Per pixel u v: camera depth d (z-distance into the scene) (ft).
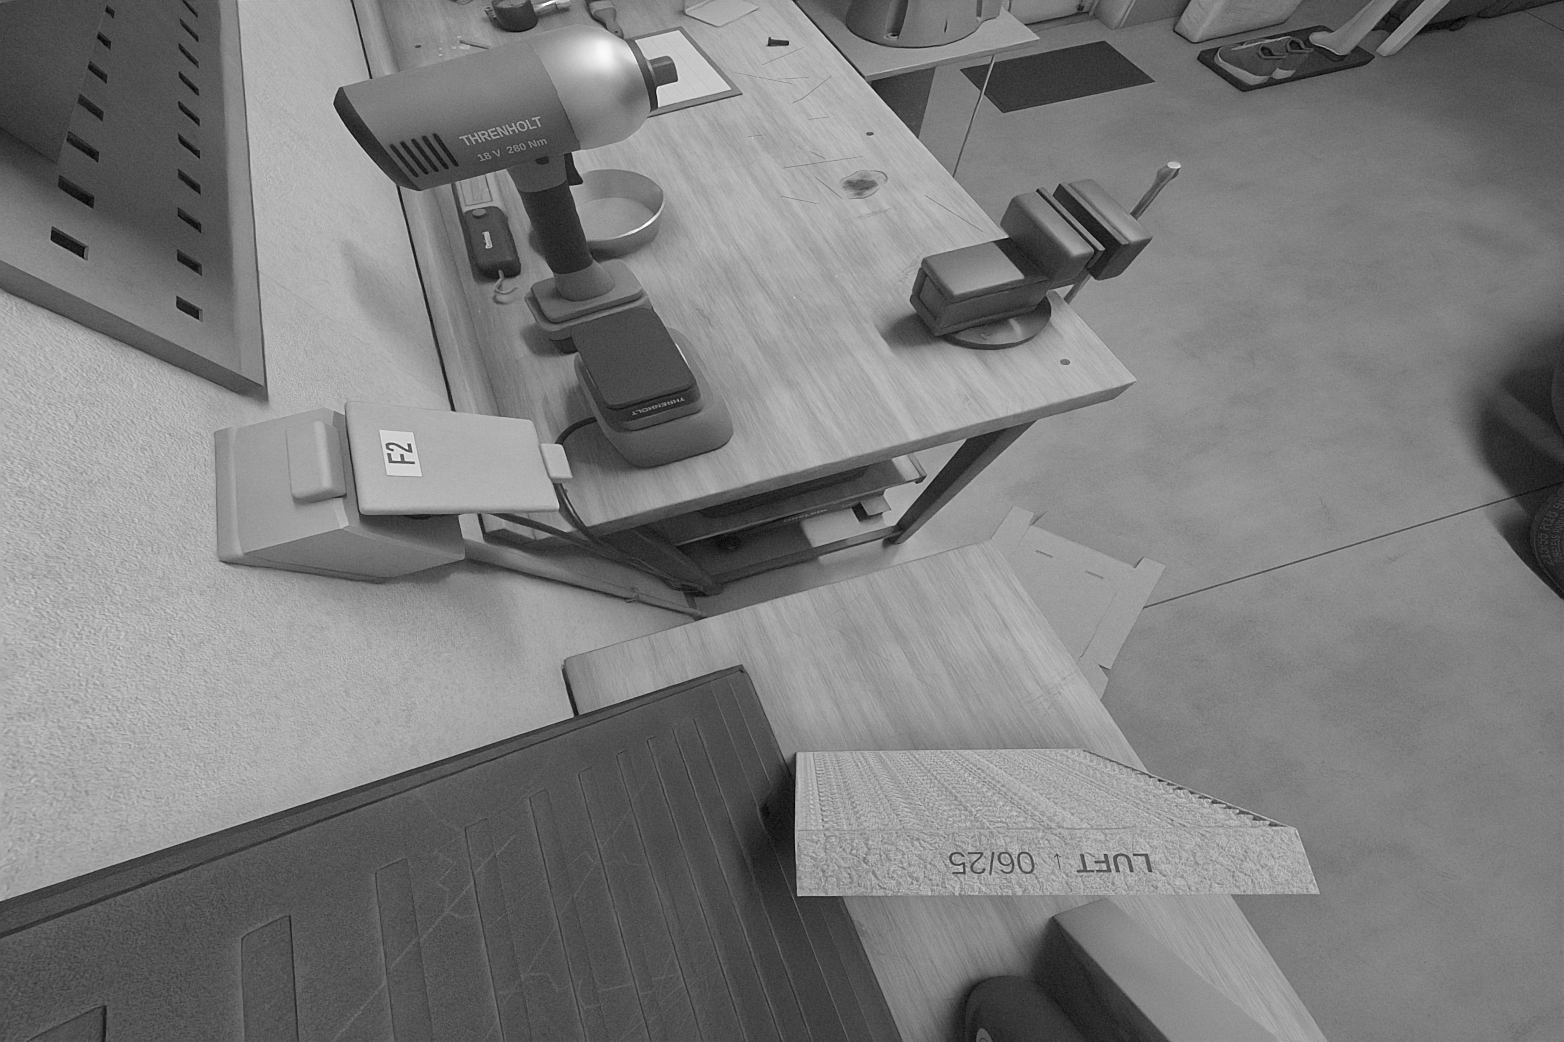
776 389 1.601
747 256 1.825
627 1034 0.532
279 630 0.686
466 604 1.122
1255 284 5.279
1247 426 4.651
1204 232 5.582
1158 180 1.298
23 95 0.567
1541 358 4.819
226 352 0.750
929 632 1.362
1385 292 5.181
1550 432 4.523
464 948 0.442
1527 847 3.380
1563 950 3.174
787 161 2.014
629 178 1.871
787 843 1.051
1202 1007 0.806
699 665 1.350
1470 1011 3.081
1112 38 7.017
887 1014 1.047
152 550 0.584
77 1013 0.269
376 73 2.066
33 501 0.504
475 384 1.515
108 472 0.577
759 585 4.242
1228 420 4.682
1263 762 3.622
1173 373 4.898
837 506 4.255
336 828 0.406
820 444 1.520
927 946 1.108
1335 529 4.254
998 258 1.446
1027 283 1.442
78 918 0.284
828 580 4.238
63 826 0.429
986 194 5.928
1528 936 3.206
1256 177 5.880
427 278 1.617
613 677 1.346
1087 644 3.960
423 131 0.977
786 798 1.156
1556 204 5.559
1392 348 4.920
